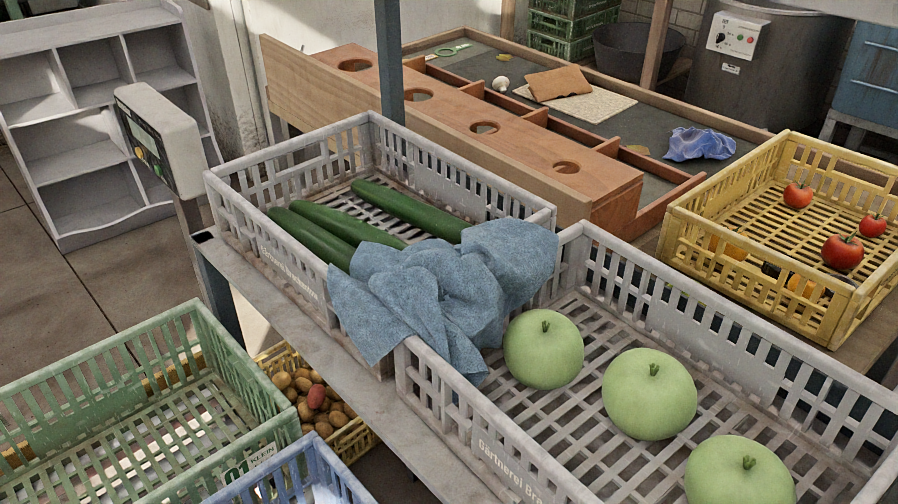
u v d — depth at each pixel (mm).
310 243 910
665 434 643
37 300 2392
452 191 982
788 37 2505
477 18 3541
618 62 3144
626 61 3117
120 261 2572
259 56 2720
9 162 3203
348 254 873
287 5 2701
